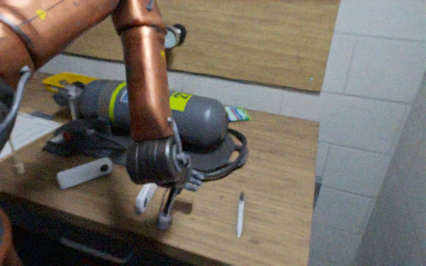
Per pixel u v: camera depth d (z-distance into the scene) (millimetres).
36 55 334
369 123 1099
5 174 810
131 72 460
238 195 776
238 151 951
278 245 647
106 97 889
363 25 971
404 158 999
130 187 786
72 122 896
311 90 1114
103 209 715
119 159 871
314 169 886
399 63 985
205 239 652
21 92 306
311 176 856
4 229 387
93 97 905
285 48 1059
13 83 323
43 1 345
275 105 1184
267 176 848
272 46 1070
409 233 847
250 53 1106
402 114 1050
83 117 1054
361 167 1182
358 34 987
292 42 1043
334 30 1004
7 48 299
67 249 1392
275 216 719
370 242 1185
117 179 811
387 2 925
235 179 831
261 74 1127
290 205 753
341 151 1180
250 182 823
